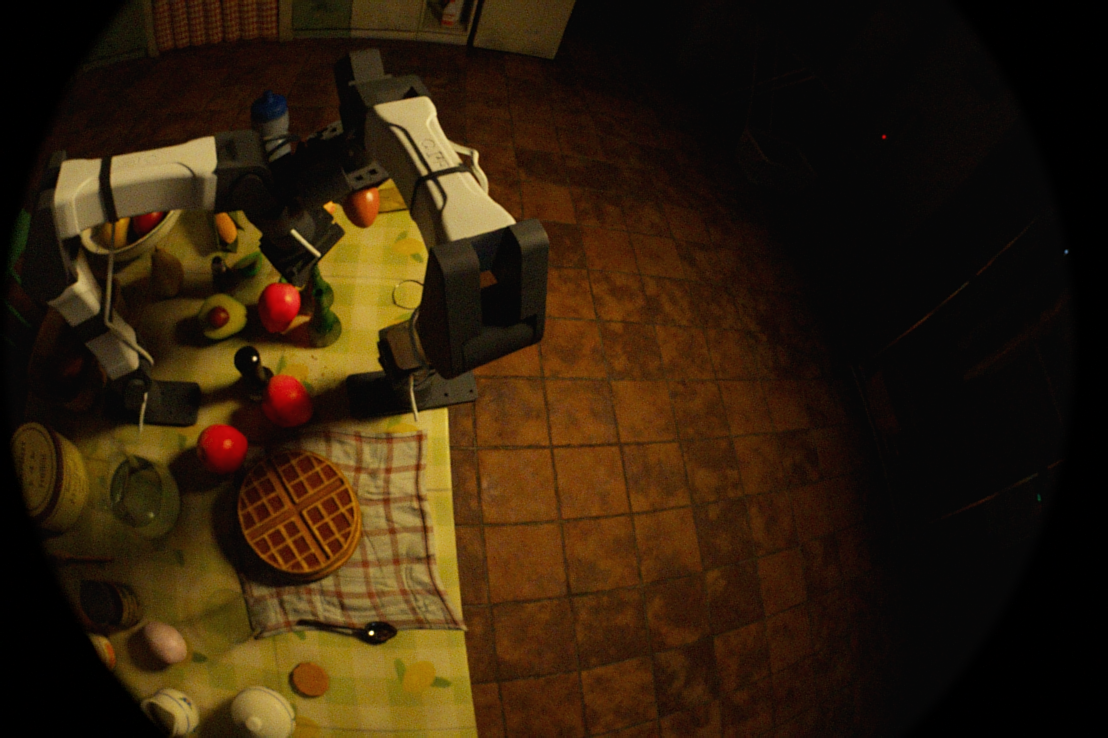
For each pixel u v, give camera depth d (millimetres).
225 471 546
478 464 1490
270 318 669
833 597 1549
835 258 2726
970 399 2210
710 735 1171
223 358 663
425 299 373
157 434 567
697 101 3236
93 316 367
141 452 543
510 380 1665
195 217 765
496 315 391
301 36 2423
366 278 811
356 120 413
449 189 363
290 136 441
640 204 2335
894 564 1705
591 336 1849
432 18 2663
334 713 461
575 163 2358
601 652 1275
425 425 716
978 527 2013
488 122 2353
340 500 589
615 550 1462
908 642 1498
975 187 3406
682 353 1935
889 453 1879
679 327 2000
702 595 1447
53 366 522
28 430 392
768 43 3253
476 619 1244
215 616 474
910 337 2635
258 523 534
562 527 1460
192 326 668
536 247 362
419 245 876
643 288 2054
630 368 1827
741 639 1388
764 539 1613
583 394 1716
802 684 1323
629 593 1397
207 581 496
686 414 1794
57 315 531
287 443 636
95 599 335
